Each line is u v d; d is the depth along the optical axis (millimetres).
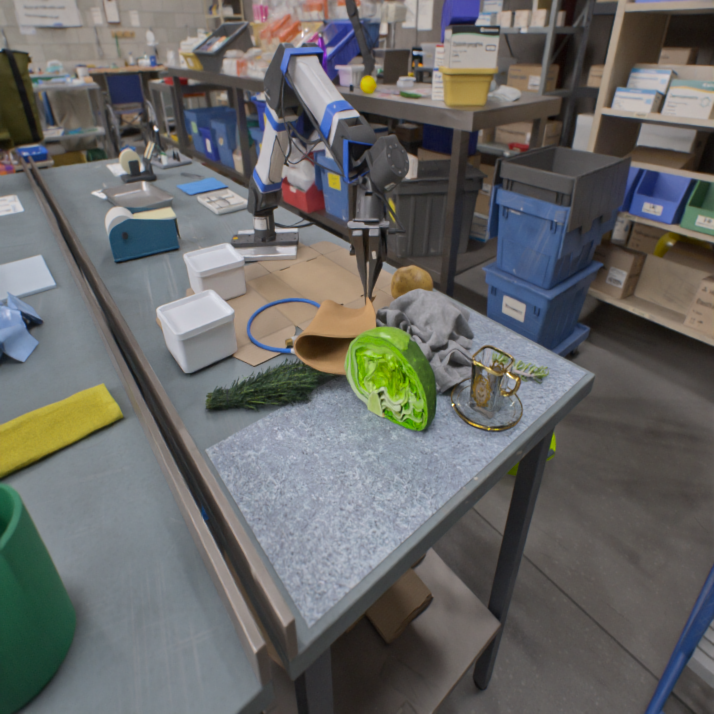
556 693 1221
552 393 742
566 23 3614
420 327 832
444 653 998
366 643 1015
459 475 605
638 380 2326
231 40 3735
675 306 2396
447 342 821
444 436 663
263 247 1213
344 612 465
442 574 1144
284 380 699
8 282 1066
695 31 3085
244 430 675
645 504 1712
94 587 484
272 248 1208
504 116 2047
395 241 2478
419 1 4829
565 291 2051
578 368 798
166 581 489
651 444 1962
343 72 2884
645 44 2271
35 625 386
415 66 4500
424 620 1055
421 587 1104
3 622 359
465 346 834
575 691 1225
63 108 5937
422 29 4898
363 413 704
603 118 2243
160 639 442
